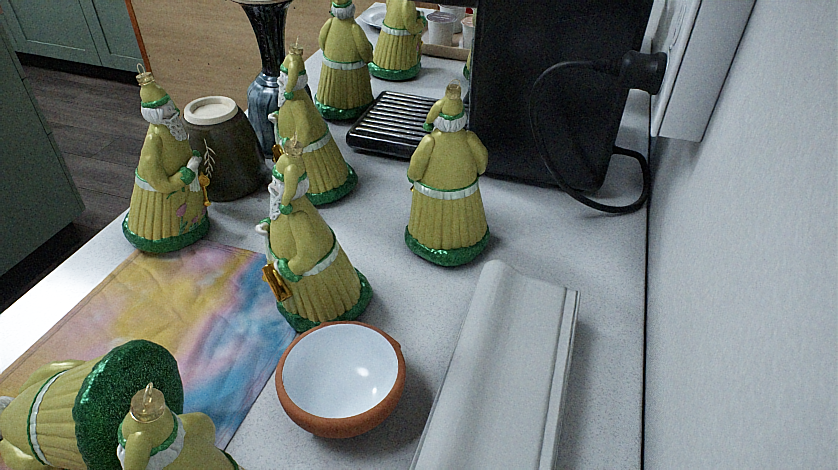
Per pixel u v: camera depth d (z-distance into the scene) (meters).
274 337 0.463
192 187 0.519
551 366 0.404
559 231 0.575
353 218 0.587
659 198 0.562
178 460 0.261
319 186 0.584
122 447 0.248
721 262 0.315
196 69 1.768
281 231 0.411
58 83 2.836
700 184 0.404
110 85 2.828
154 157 0.481
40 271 1.797
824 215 0.205
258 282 0.512
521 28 0.528
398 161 0.671
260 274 0.520
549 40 0.527
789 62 0.278
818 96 0.234
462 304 0.496
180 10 1.655
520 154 0.609
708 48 0.389
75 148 2.372
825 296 0.192
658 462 0.354
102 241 0.553
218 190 0.592
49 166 1.737
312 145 0.562
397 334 0.469
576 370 0.444
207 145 0.567
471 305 0.439
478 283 0.458
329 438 0.396
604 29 0.506
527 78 0.555
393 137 0.659
